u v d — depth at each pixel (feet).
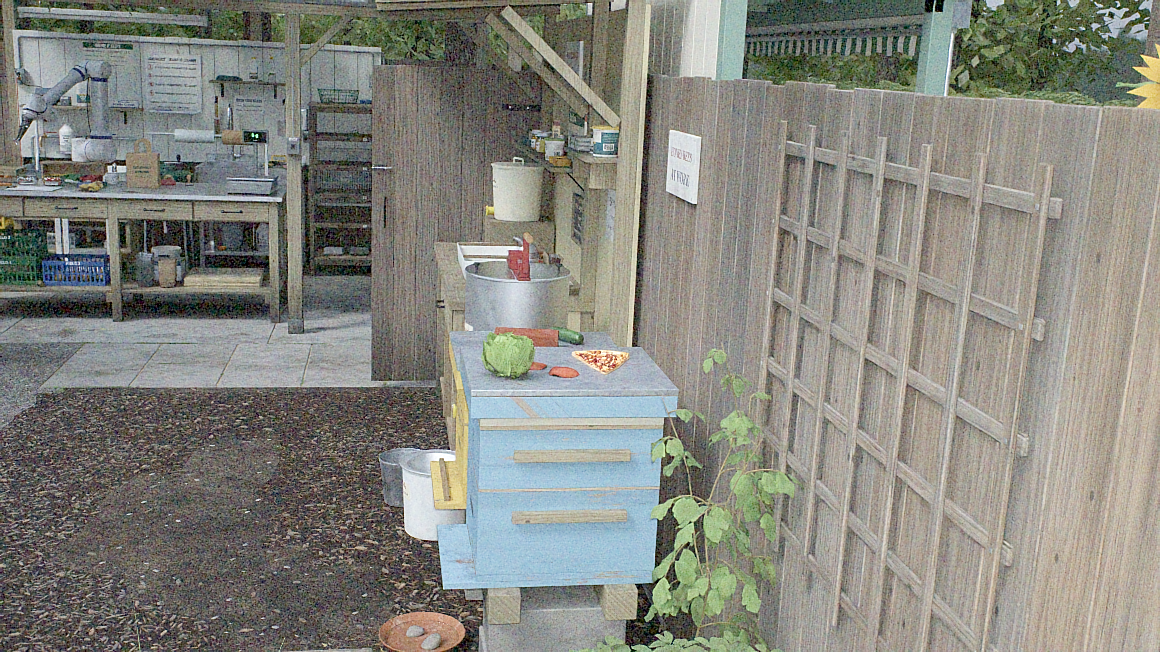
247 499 15.810
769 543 9.210
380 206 20.606
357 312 27.550
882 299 7.146
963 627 6.006
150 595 12.888
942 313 6.376
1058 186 5.283
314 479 16.667
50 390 20.322
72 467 16.705
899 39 13.704
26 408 19.271
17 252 26.150
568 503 10.336
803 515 8.468
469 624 12.598
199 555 14.000
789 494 8.307
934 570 6.297
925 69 12.232
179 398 20.209
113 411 19.330
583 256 15.849
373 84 20.092
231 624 12.358
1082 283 5.097
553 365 10.765
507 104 20.616
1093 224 5.020
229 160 32.503
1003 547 5.623
